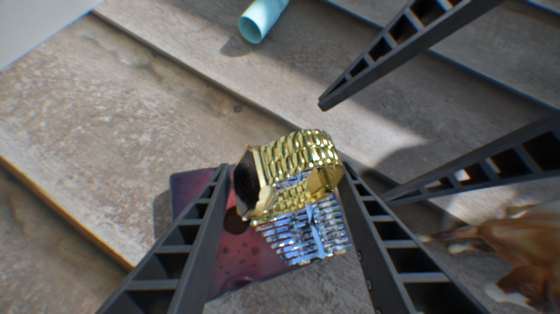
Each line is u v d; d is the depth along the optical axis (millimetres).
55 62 333
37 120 297
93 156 283
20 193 262
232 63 349
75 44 347
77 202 262
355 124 320
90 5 371
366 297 241
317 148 86
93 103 311
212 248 82
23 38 324
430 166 302
